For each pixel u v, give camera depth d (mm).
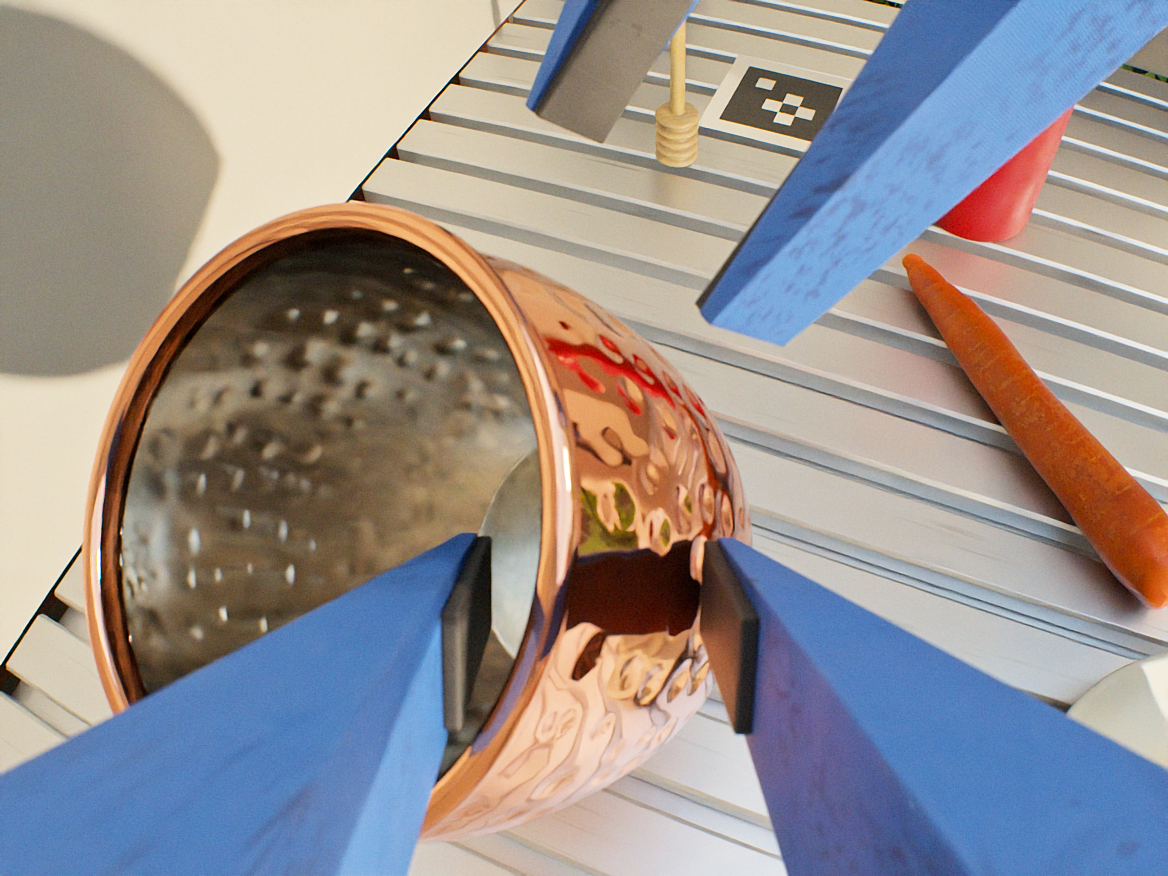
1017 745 51
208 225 325
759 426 322
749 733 91
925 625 274
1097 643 277
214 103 305
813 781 65
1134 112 419
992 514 303
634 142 417
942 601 279
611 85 130
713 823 256
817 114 423
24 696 288
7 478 267
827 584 285
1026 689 259
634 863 240
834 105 426
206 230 325
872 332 350
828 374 333
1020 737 52
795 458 327
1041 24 73
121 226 284
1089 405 328
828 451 315
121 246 287
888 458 310
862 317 348
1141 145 404
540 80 128
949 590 293
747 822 255
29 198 243
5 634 282
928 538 292
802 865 67
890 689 62
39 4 221
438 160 424
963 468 306
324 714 56
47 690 277
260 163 341
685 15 129
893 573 298
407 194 406
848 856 55
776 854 249
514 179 414
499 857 254
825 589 92
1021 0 70
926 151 84
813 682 67
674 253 373
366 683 62
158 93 278
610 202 400
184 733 51
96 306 284
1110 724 236
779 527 306
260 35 315
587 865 241
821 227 90
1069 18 73
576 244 383
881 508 299
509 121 433
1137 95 430
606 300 360
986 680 63
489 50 480
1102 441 308
